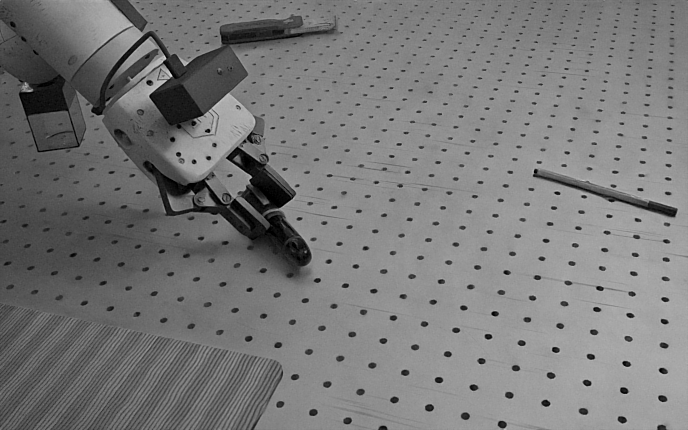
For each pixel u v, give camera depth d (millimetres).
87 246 700
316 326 599
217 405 532
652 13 1126
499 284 632
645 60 989
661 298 611
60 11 634
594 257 657
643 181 752
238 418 522
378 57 1033
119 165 820
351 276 649
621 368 550
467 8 1175
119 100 638
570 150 808
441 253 670
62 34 634
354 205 738
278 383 551
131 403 537
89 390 549
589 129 844
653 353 561
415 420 518
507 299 616
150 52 668
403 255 670
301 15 1180
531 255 663
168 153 639
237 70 646
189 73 617
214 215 734
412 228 703
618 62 988
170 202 641
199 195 657
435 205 732
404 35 1094
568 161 789
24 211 753
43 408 536
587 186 740
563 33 1076
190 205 651
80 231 721
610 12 1136
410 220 720
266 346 583
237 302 627
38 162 833
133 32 664
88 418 527
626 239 676
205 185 664
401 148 826
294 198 753
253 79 990
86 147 857
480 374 551
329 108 912
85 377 559
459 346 575
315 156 819
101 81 642
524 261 656
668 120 853
